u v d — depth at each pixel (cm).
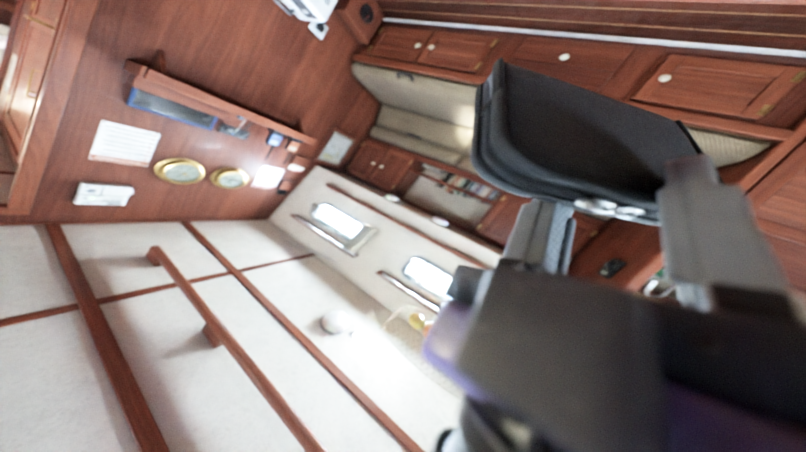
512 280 5.6
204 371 59.0
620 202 9.8
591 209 9.7
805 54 64.7
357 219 141.3
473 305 7.9
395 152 176.2
